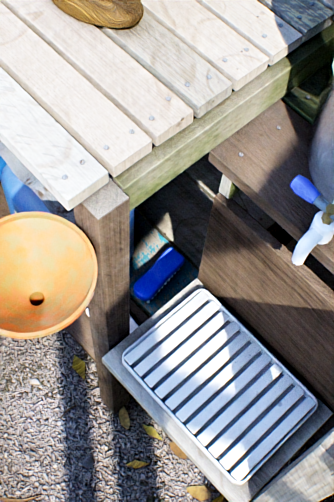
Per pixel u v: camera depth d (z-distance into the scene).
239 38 0.871
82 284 0.803
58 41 0.854
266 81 0.878
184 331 1.130
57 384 1.557
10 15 0.872
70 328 1.436
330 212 0.779
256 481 1.041
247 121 0.915
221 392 1.103
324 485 0.712
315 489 0.744
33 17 0.872
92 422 1.519
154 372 1.093
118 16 0.838
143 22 0.877
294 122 0.943
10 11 0.876
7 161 0.956
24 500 1.428
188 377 1.113
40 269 0.846
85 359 1.590
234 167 0.900
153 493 1.451
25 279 0.846
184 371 1.097
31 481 1.450
